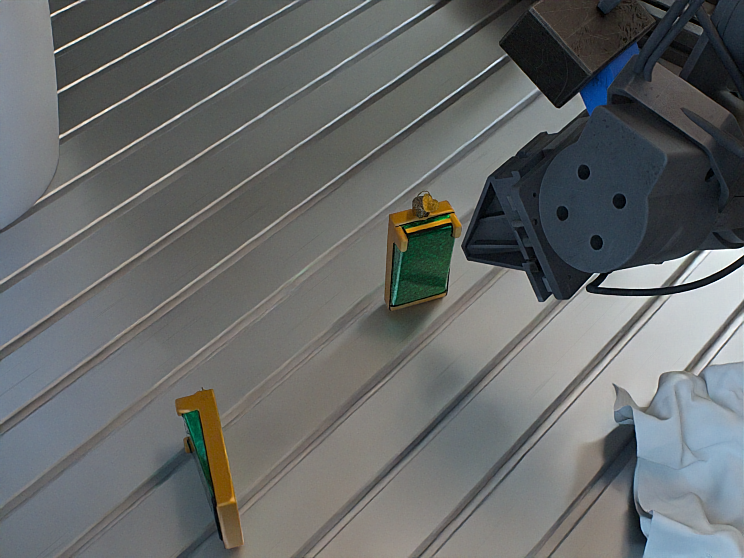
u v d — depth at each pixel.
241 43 0.958
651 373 0.699
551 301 0.743
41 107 0.751
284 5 1.004
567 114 0.893
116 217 0.806
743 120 0.476
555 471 0.644
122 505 0.626
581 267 0.451
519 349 0.726
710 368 0.654
